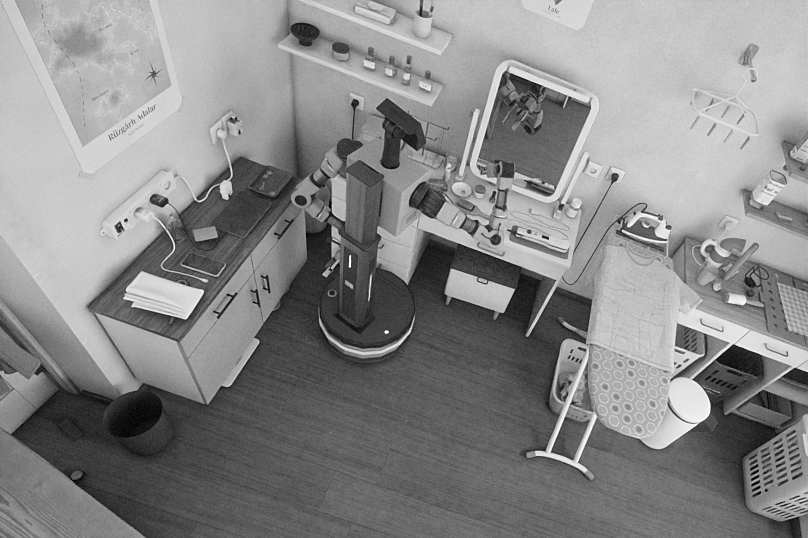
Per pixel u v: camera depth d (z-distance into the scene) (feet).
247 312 8.025
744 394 10.378
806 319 9.046
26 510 4.275
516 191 9.137
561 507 8.732
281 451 8.079
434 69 8.414
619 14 7.142
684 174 8.732
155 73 5.979
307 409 8.589
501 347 10.387
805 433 8.696
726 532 9.253
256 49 7.789
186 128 6.856
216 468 7.690
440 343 10.062
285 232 8.387
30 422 7.424
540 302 10.249
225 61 7.162
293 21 8.377
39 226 5.205
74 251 5.748
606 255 8.607
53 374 7.338
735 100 7.622
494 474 8.772
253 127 8.496
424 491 8.295
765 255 9.560
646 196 9.242
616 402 6.929
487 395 9.650
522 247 8.693
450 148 9.495
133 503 7.157
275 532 7.395
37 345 6.696
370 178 6.413
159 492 7.315
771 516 9.559
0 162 4.599
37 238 5.232
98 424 7.630
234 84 7.557
